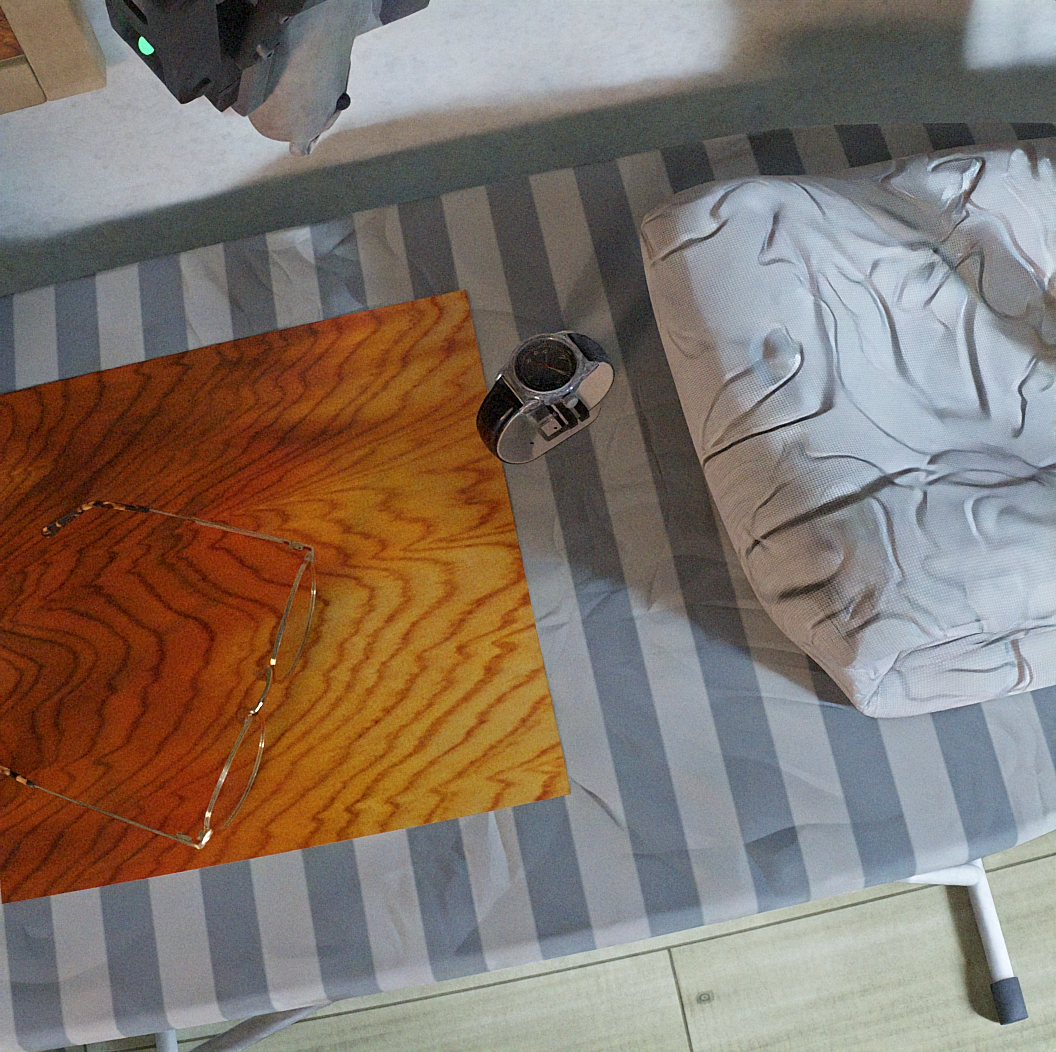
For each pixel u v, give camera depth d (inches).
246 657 27.92
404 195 35.02
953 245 28.26
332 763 26.98
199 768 27.11
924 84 34.86
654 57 32.52
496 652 27.60
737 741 26.61
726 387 26.57
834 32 32.79
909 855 25.55
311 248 31.52
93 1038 25.50
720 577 27.88
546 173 31.91
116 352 30.87
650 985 58.73
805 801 26.08
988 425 27.21
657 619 27.64
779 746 26.51
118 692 27.82
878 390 26.94
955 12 32.82
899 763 26.21
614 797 26.37
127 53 29.37
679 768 26.49
